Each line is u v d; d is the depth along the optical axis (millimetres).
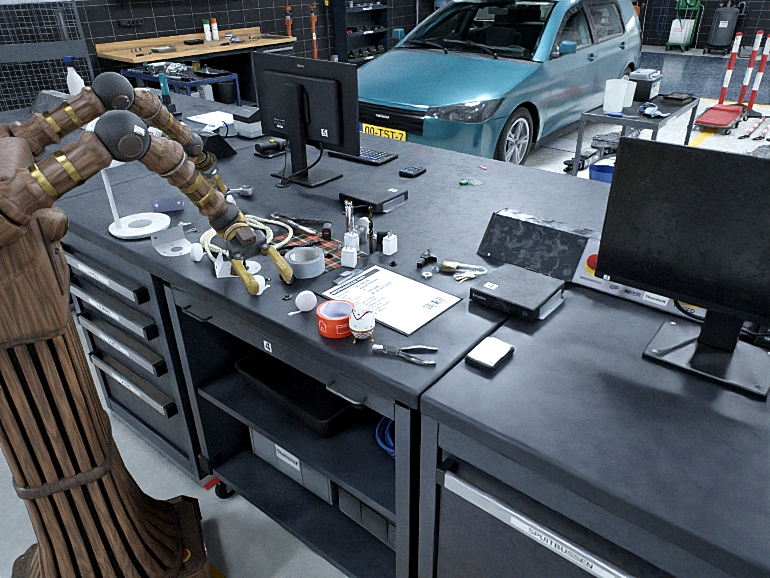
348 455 1688
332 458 1679
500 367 1271
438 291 1555
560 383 1222
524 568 1236
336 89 2102
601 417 1132
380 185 2170
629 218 1255
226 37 7138
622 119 3762
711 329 1295
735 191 1111
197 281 1623
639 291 1493
